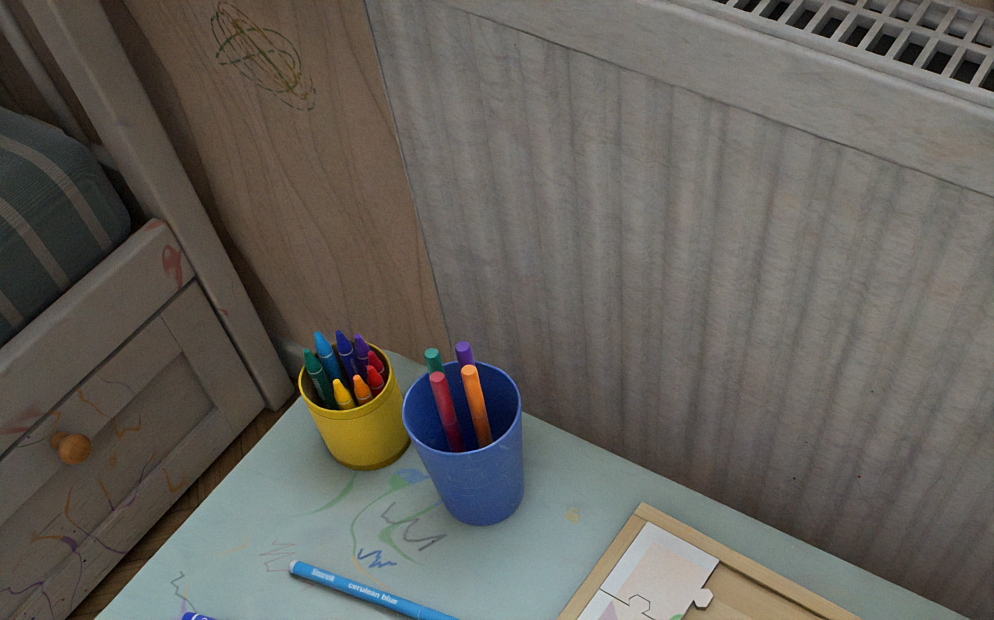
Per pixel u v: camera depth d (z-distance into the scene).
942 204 0.476
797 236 0.535
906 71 0.429
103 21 0.812
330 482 0.660
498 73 0.549
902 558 0.747
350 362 0.631
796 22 0.460
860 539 0.755
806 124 0.472
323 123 0.833
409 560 0.630
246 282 1.160
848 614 0.602
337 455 0.655
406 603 0.603
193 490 1.197
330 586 0.613
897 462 0.655
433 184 0.661
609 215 0.604
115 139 0.889
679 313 0.638
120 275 0.945
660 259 0.613
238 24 0.784
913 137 0.448
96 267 0.937
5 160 0.866
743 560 0.621
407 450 0.674
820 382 0.629
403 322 1.043
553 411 0.839
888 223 0.497
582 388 0.785
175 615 0.608
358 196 0.895
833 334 0.587
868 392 0.613
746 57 0.459
